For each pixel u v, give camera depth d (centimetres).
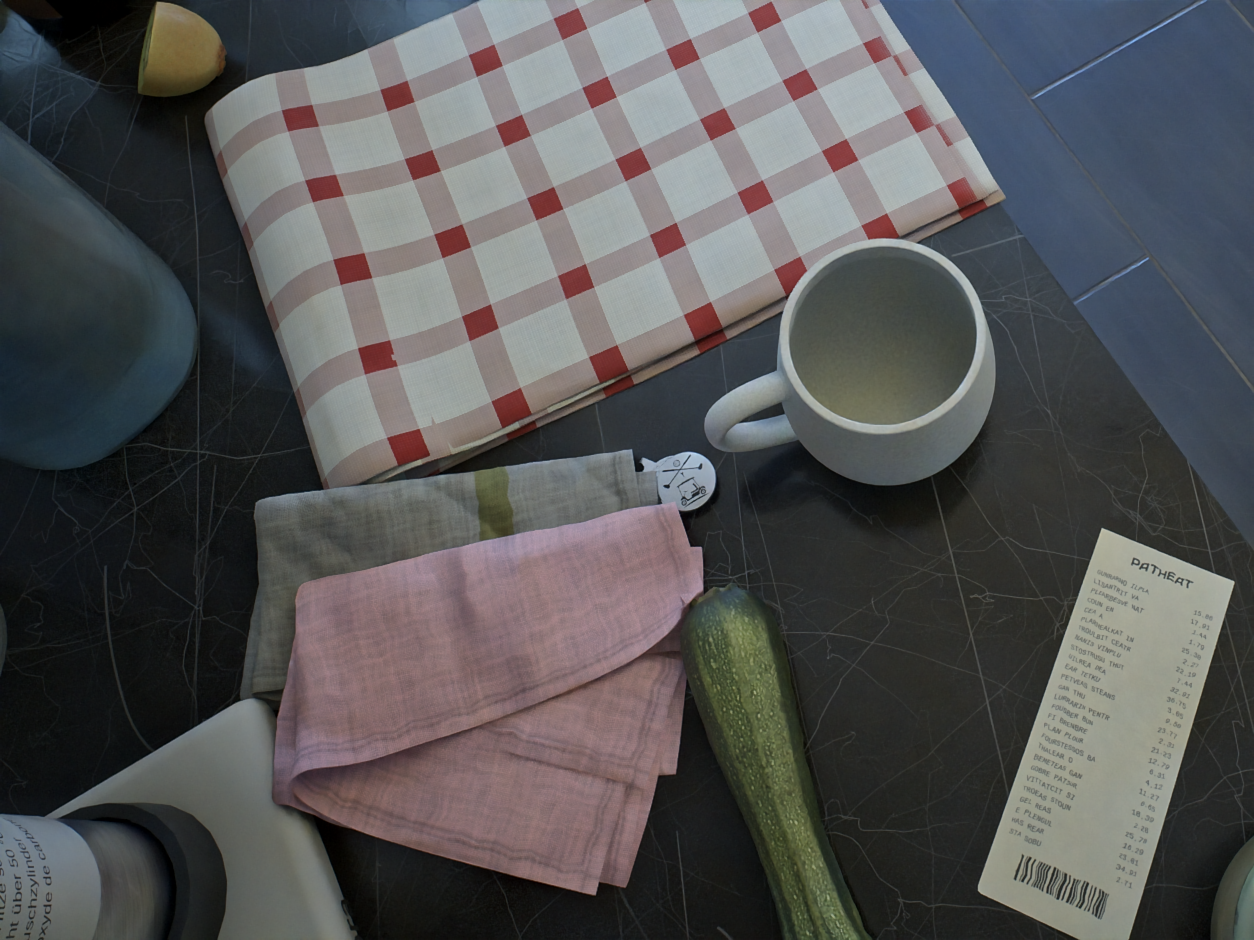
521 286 61.3
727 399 51.5
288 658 53.3
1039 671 54.1
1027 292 61.7
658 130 65.1
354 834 51.5
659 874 50.8
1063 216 162.9
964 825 51.5
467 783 51.8
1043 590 55.6
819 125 65.0
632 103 65.8
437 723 52.1
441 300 60.9
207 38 65.2
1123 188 164.6
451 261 61.9
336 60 67.7
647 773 52.0
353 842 51.4
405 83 66.4
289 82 65.3
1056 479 57.7
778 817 49.2
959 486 57.6
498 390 58.9
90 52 68.0
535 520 56.0
